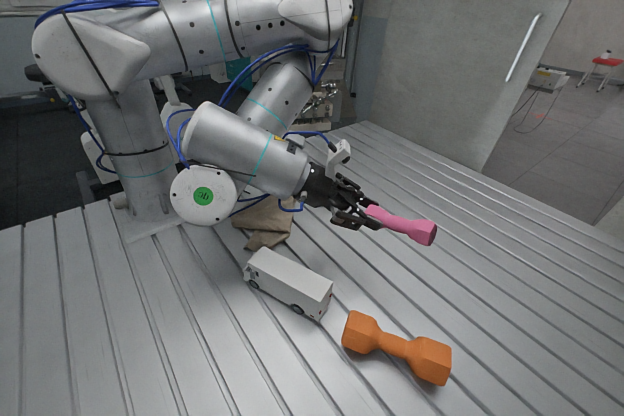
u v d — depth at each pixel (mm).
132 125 550
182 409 413
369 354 474
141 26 425
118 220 679
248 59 3562
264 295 552
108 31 408
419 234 477
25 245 638
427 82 2297
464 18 1930
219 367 448
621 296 586
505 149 3004
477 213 778
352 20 2435
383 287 578
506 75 1861
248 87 3836
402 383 442
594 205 2286
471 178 923
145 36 430
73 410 401
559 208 2234
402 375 461
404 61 2386
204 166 425
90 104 532
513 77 1836
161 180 648
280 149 453
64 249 619
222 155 433
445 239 694
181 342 476
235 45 474
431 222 477
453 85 2147
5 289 538
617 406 430
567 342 504
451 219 764
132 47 426
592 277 621
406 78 2429
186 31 442
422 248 667
